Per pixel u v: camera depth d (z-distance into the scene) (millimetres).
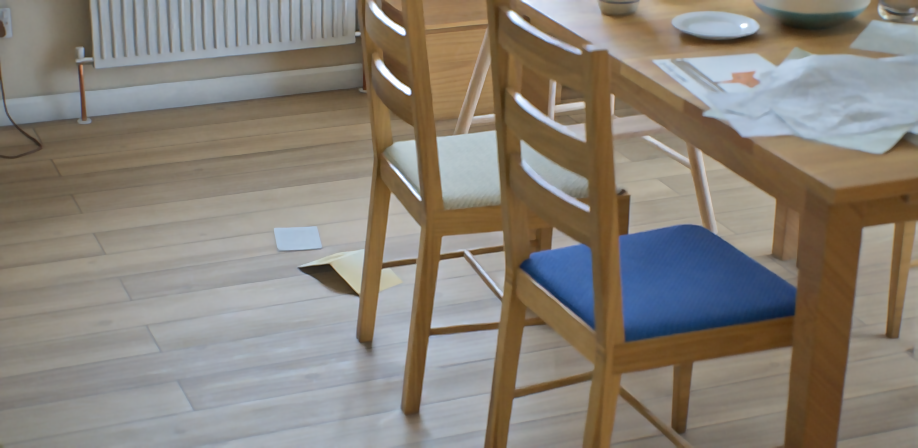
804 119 2951
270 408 3559
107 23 5064
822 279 2827
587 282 3047
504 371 3219
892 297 3873
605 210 2766
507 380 3229
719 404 3605
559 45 2742
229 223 4458
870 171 2731
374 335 3875
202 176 4763
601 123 2705
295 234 4391
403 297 4061
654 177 4809
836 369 2909
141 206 4556
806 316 2882
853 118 2939
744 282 3059
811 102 3019
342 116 5243
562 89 5517
